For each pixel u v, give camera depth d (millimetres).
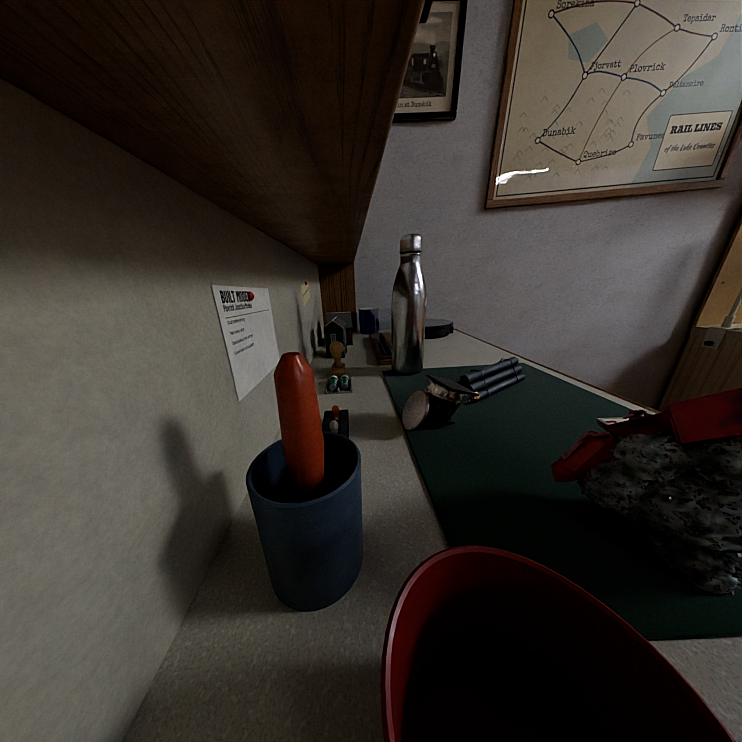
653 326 1189
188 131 128
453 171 950
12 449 90
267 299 349
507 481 254
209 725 129
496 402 409
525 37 844
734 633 151
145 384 142
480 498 235
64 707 103
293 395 138
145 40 83
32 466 95
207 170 168
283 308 431
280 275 428
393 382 507
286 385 136
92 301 119
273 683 139
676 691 84
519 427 340
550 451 294
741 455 139
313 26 79
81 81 99
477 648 135
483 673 137
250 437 270
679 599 166
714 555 168
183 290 179
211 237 221
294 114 116
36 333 98
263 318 328
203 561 186
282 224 313
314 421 149
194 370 184
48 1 72
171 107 112
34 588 95
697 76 899
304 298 633
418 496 243
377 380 529
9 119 97
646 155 964
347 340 834
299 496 166
